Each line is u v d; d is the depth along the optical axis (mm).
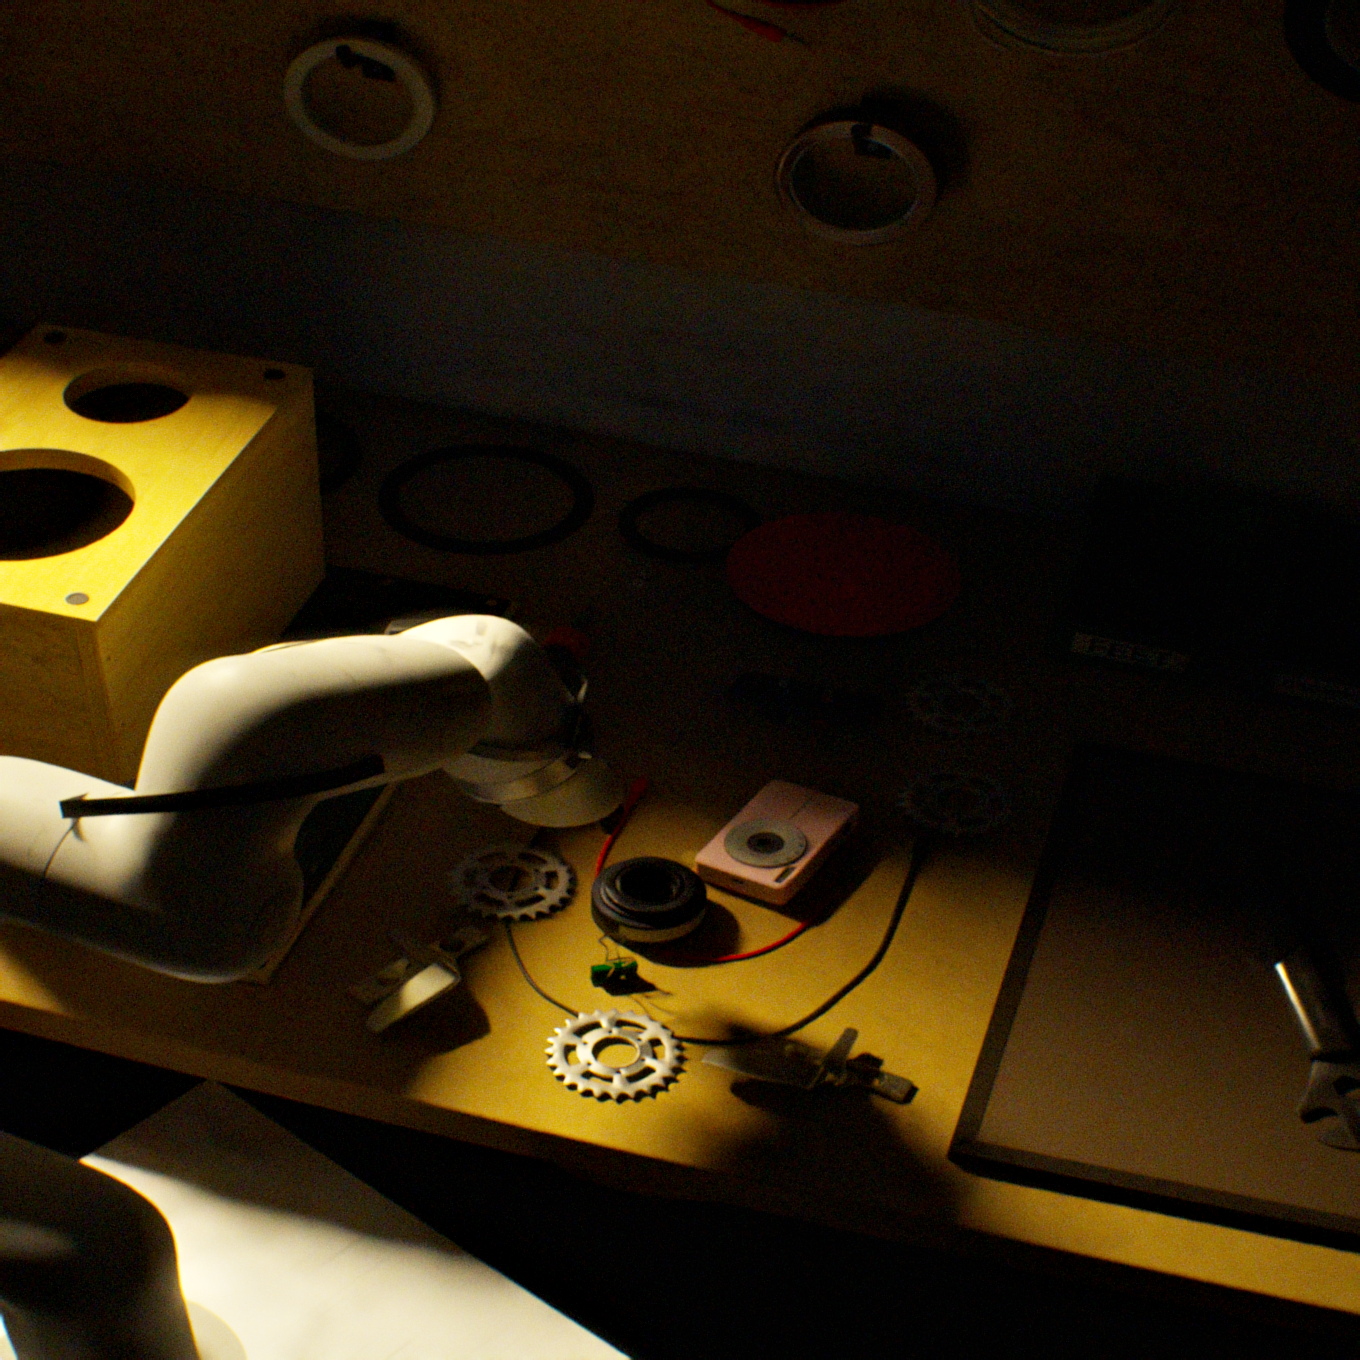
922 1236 1241
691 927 1368
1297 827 1461
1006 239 1527
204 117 1622
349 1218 1312
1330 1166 1252
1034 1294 2128
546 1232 1643
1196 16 1369
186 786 943
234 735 941
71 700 1270
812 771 1495
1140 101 1423
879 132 1445
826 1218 1252
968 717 1538
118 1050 1319
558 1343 1254
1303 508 1655
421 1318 1262
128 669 1274
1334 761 1528
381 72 1551
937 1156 1260
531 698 1163
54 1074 2158
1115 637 1562
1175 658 1564
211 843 945
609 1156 1262
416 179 1617
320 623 1518
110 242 1761
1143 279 1522
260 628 1455
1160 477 1669
